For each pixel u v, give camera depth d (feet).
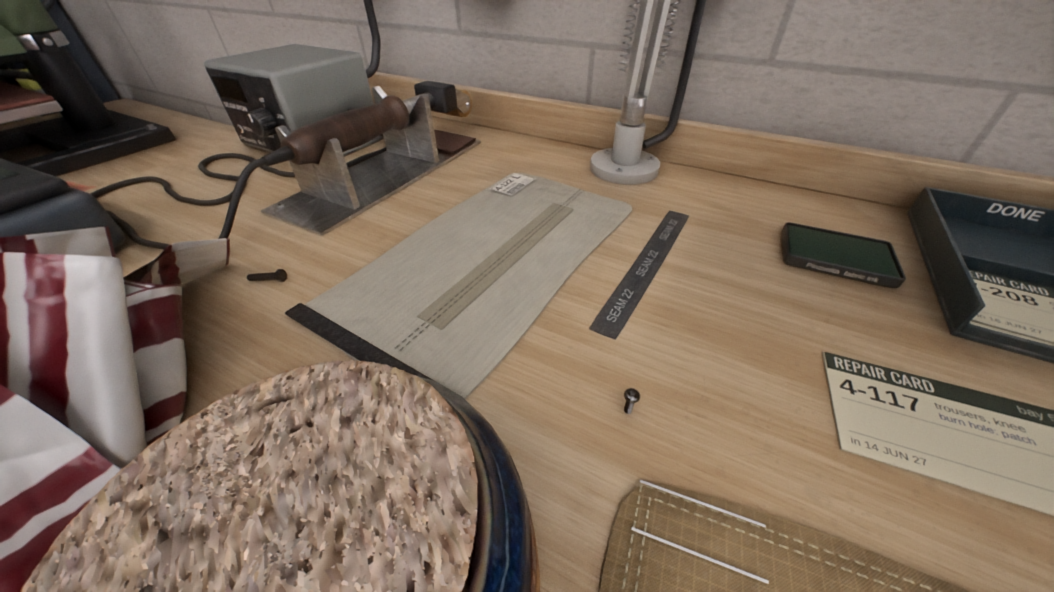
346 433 0.354
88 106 2.683
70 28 3.391
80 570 0.285
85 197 1.052
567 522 0.619
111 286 0.618
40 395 0.573
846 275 1.070
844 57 1.284
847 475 0.676
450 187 1.478
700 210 1.356
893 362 0.861
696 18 1.308
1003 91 1.167
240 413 0.377
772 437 0.728
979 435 0.726
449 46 1.909
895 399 0.784
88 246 0.716
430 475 0.322
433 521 0.296
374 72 1.985
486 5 1.715
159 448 0.353
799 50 1.325
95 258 0.604
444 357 0.851
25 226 0.964
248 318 0.955
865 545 0.597
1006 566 0.577
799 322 0.952
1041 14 1.056
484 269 1.077
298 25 2.269
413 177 1.511
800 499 0.646
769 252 1.171
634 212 1.344
